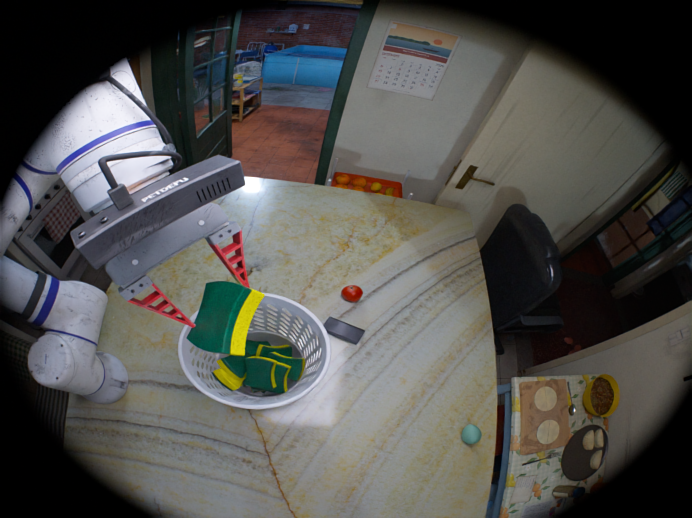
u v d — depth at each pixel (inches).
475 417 32.31
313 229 45.27
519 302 46.70
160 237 9.34
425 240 48.16
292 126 125.76
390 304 39.99
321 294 39.04
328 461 26.75
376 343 36.39
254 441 26.72
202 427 26.36
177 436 24.93
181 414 26.65
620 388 38.24
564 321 85.17
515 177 49.75
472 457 28.88
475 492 25.69
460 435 30.63
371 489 25.16
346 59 37.51
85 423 22.06
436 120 49.48
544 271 39.01
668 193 67.20
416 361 35.82
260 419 28.43
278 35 206.29
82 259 60.06
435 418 31.67
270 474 24.60
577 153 41.00
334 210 48.50
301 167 105.30
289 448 26.99
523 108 34.94
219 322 11.13
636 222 87.90
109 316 31.04
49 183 7.40
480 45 31.08
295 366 27.67
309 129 125.86
